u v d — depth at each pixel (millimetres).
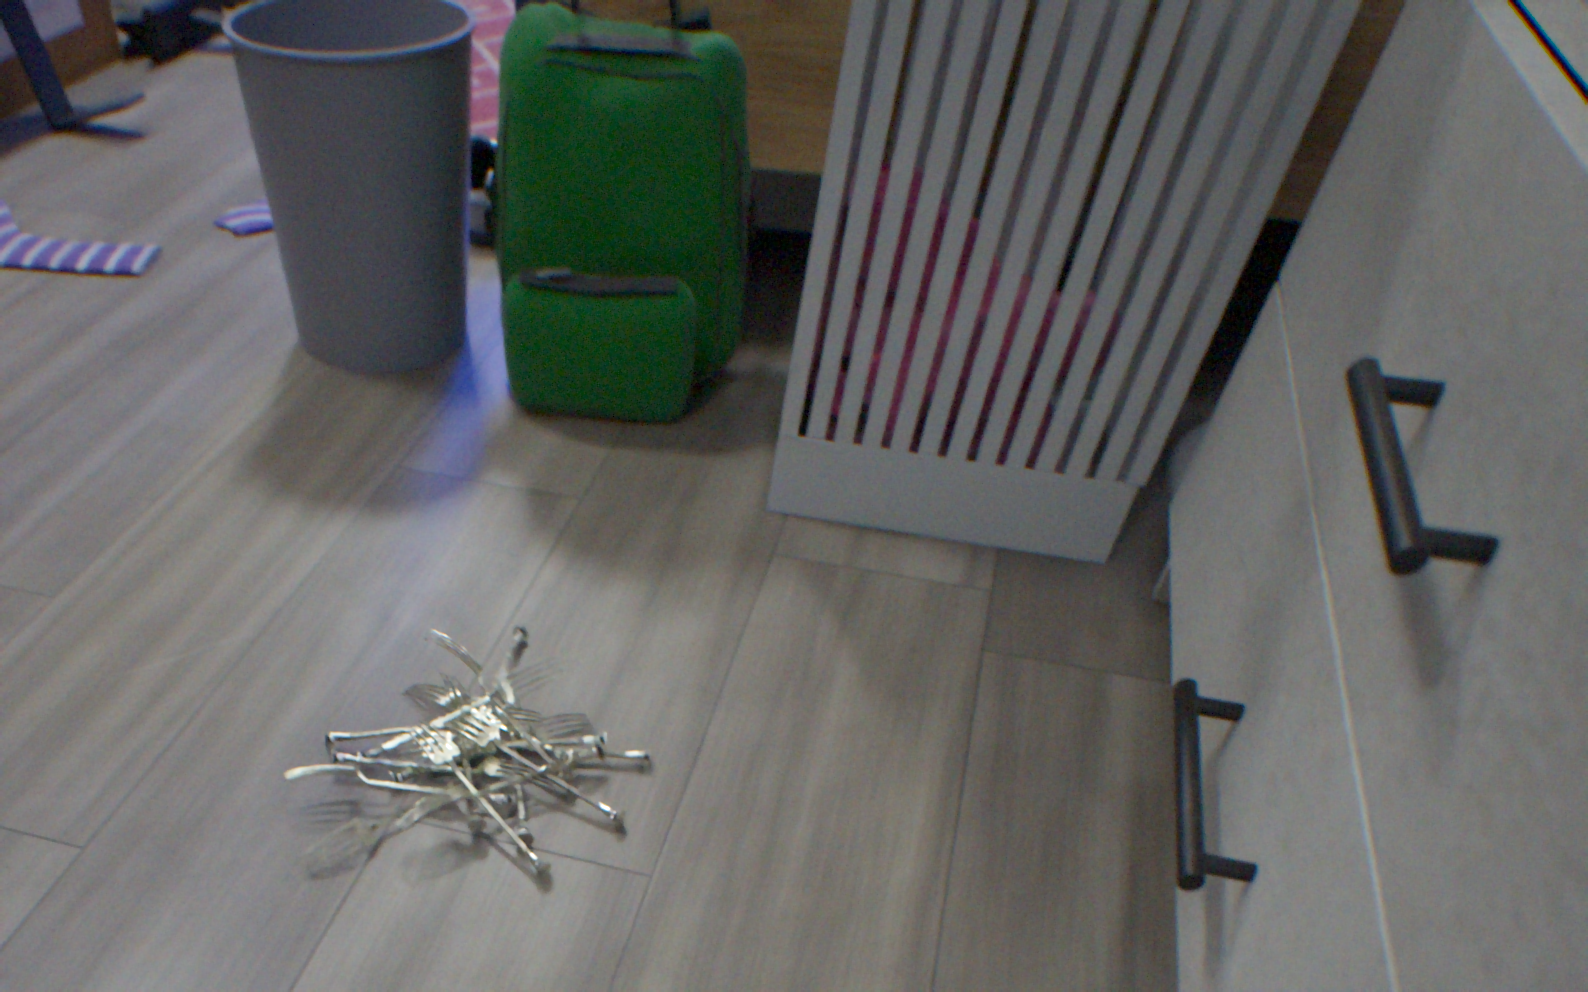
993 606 943
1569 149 430
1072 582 964
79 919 726
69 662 895
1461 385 465
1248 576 663
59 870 753
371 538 1010
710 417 1151
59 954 708
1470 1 565
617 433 1131
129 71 1897
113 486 1065
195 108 1776
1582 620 347
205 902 735
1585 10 484
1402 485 427
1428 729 418
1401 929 400
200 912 730
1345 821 463
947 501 982
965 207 823
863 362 920
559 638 917
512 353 1098
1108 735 839
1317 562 565
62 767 818
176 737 839
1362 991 415
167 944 713
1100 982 694
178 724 848
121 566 981
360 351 1197
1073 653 902
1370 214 625
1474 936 358
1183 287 819
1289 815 518
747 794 800
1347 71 952
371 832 759
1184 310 829
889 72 780
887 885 745
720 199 1005
